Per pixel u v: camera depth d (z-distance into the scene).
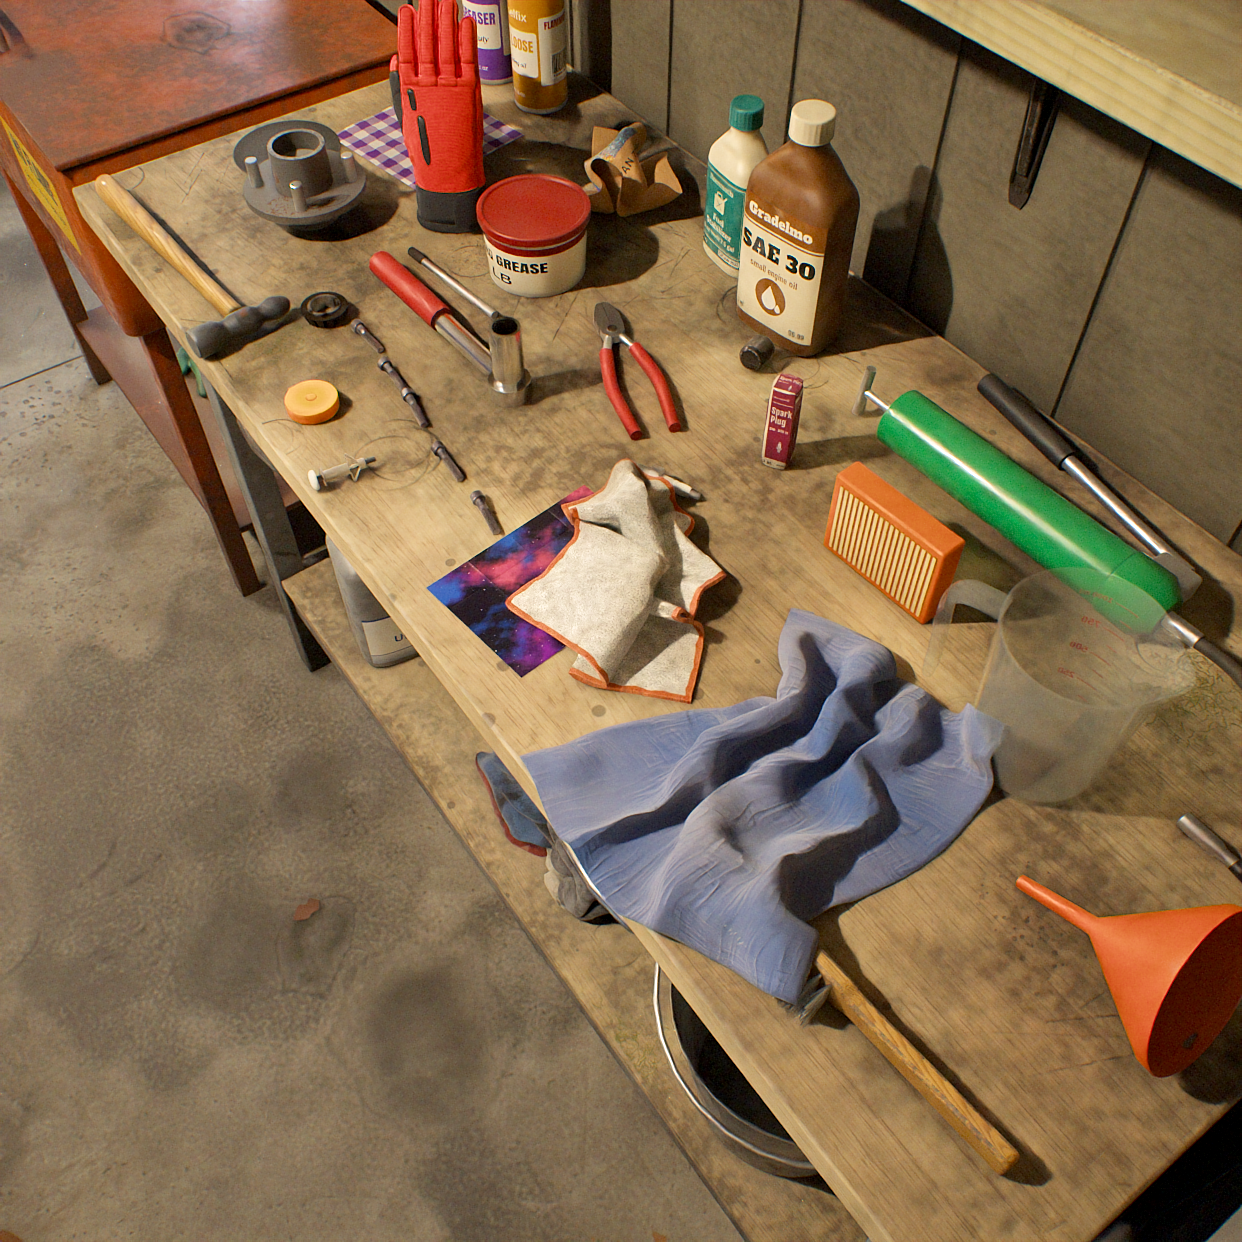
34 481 2.360
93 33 1.667
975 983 0.819
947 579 0.971
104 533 2.277
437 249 1.320
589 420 1.156
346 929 1.797
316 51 1.637
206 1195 1.575
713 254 1.296
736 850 0.852
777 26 1.223
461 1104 1.644
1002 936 0.839
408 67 1.233
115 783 1.949
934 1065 0.786
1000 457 1.045
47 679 2.073
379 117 1.481
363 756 1.979
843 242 1.115
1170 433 1.059
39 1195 1.575
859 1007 0.785
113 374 2.317
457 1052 1.686
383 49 1.640
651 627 0.998
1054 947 0.835
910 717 0.917
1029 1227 0.727
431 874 1.851
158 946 1.781
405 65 1.232
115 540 2.266
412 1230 1.549
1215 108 0.640
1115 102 0.687
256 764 1.970
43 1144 1.613
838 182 1.080
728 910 0.814
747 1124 1.133
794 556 1.051
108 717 2.026
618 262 1.306
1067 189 1.027
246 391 1.181
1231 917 0.778
